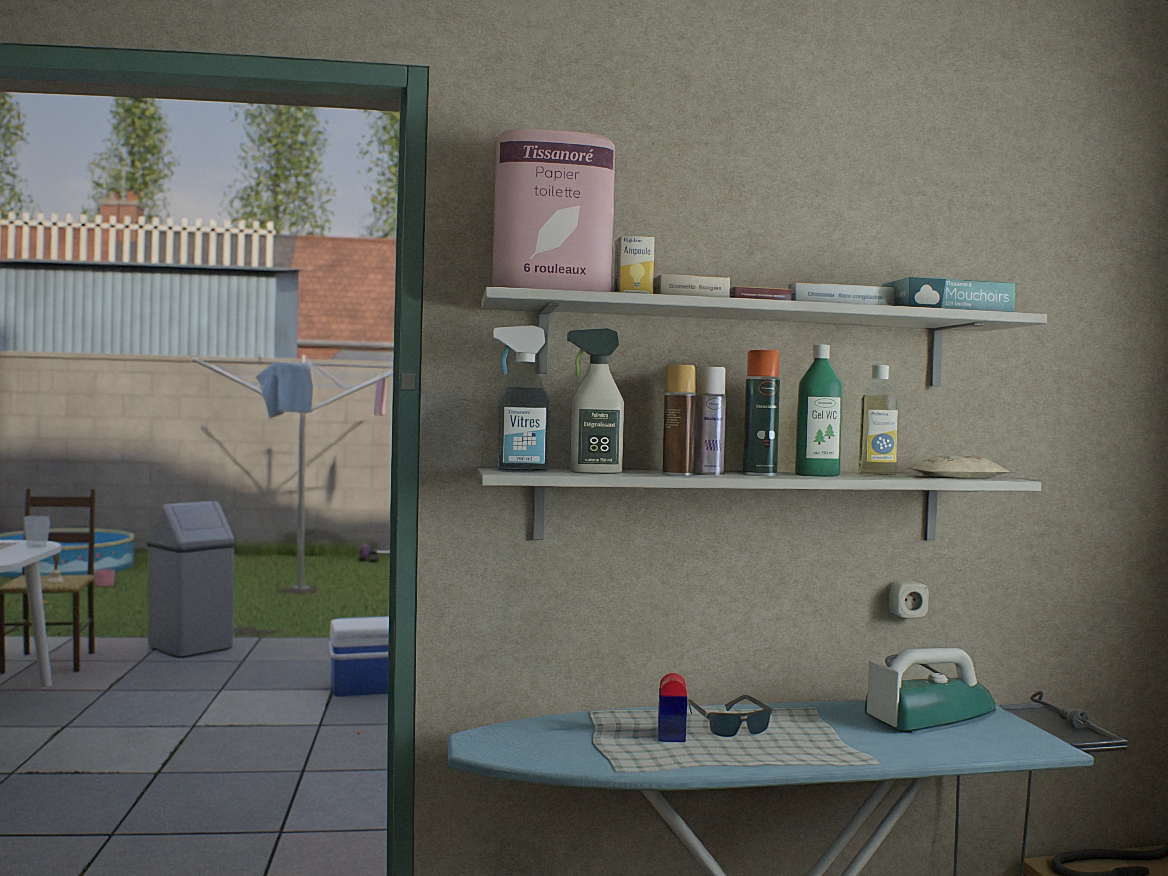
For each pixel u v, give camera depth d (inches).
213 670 198.00
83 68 66.70
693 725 68.49
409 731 71.84
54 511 339.89
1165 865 77.90
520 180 65.81
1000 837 79.97
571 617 73.47
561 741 64.65
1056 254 79.12
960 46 77.20
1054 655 80.22
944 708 68.66
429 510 71.51
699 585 75.00
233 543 214.87
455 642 72.11
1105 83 79.45
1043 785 80.47
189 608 206.77
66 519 340.65
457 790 72.47
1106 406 80.30
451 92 70.83
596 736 65.64
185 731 160.62
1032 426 79.21
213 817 127.44
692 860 75.62
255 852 117.93
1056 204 78.99
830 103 75.55
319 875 112.89
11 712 165.60
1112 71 79.53
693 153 73.89
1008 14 77.82
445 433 71.53
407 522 71.36
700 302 66.04
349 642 183.64
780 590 76.08
